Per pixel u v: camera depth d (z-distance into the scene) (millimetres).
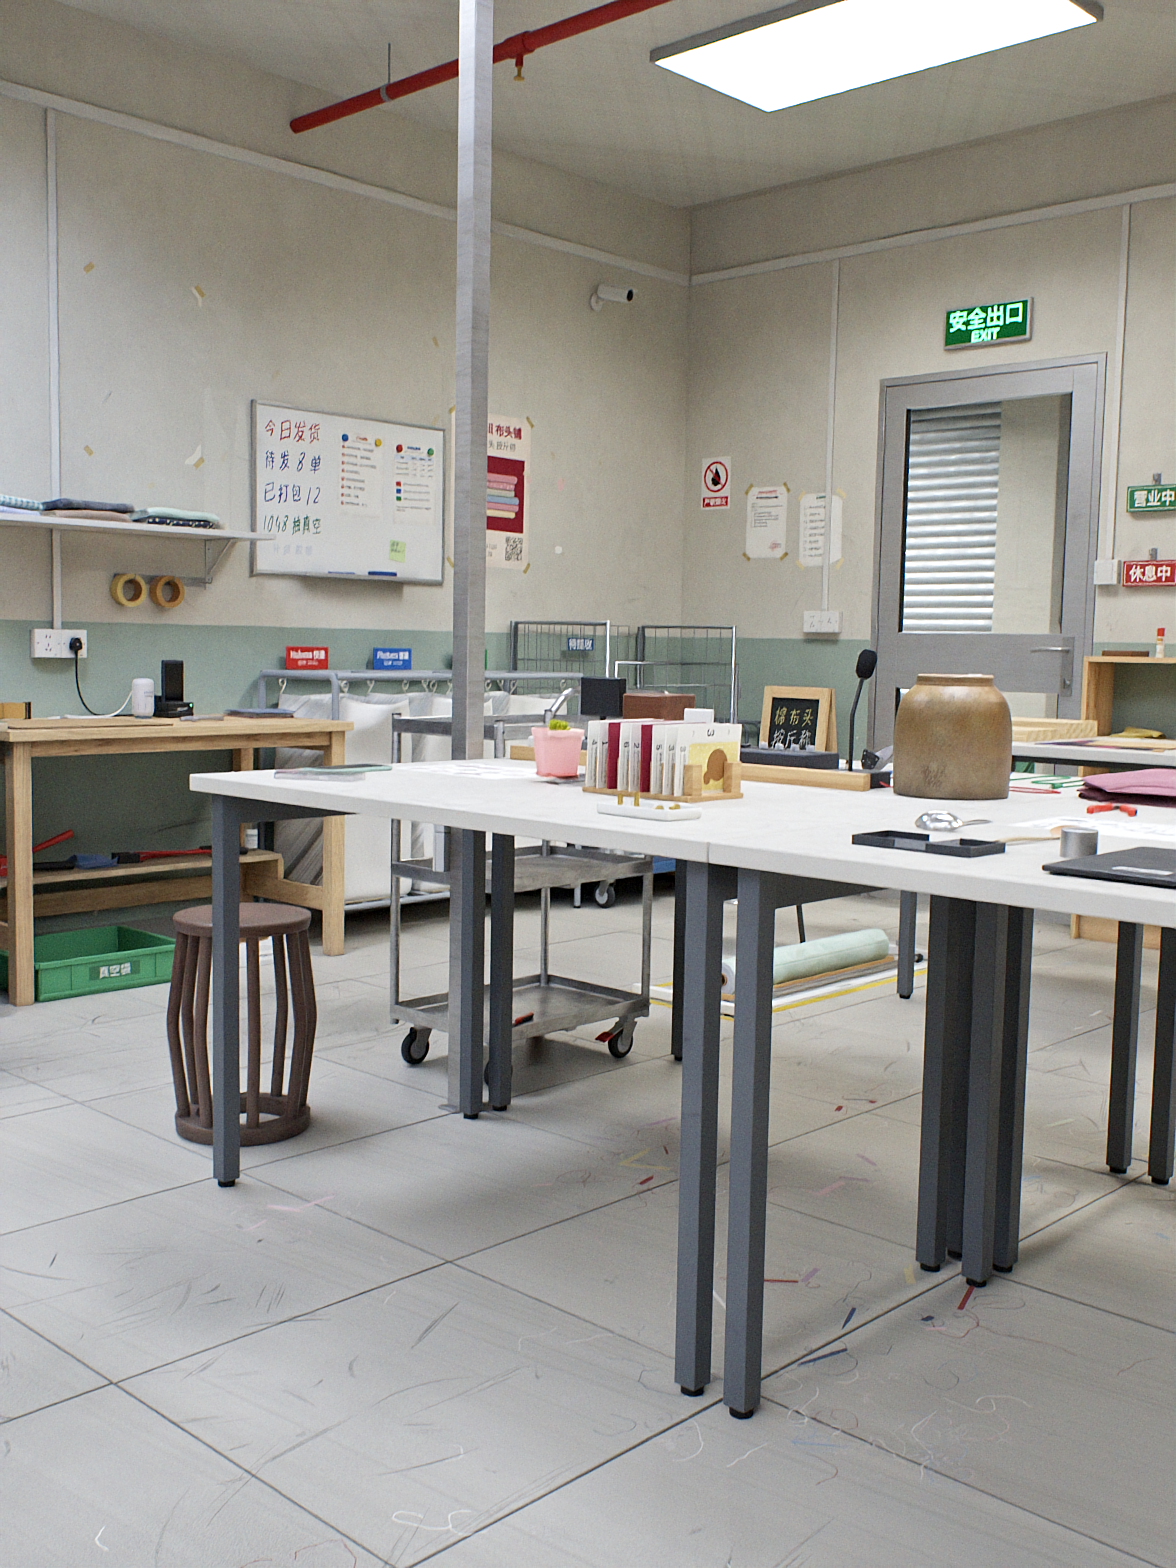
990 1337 2302
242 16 4773
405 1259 2550
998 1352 2253
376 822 5290
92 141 4801
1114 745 4161
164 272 5012
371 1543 1747
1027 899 1677
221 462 5219
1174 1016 2938
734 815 2288
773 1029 4140
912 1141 3210
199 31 4897
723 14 4690
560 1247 2613
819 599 6466
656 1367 2184
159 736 4455
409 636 5863
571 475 6416
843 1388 2135
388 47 4966
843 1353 2242
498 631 6189
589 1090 3540
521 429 6193
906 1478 1904
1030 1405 2096
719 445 6784
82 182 4788
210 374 5162
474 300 3211
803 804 2470
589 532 6519
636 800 2295
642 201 6595
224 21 4814
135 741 4439
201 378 5139
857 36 4749
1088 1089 3624
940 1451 1971
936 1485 1889
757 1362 2044
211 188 5111
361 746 5213
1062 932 5665
